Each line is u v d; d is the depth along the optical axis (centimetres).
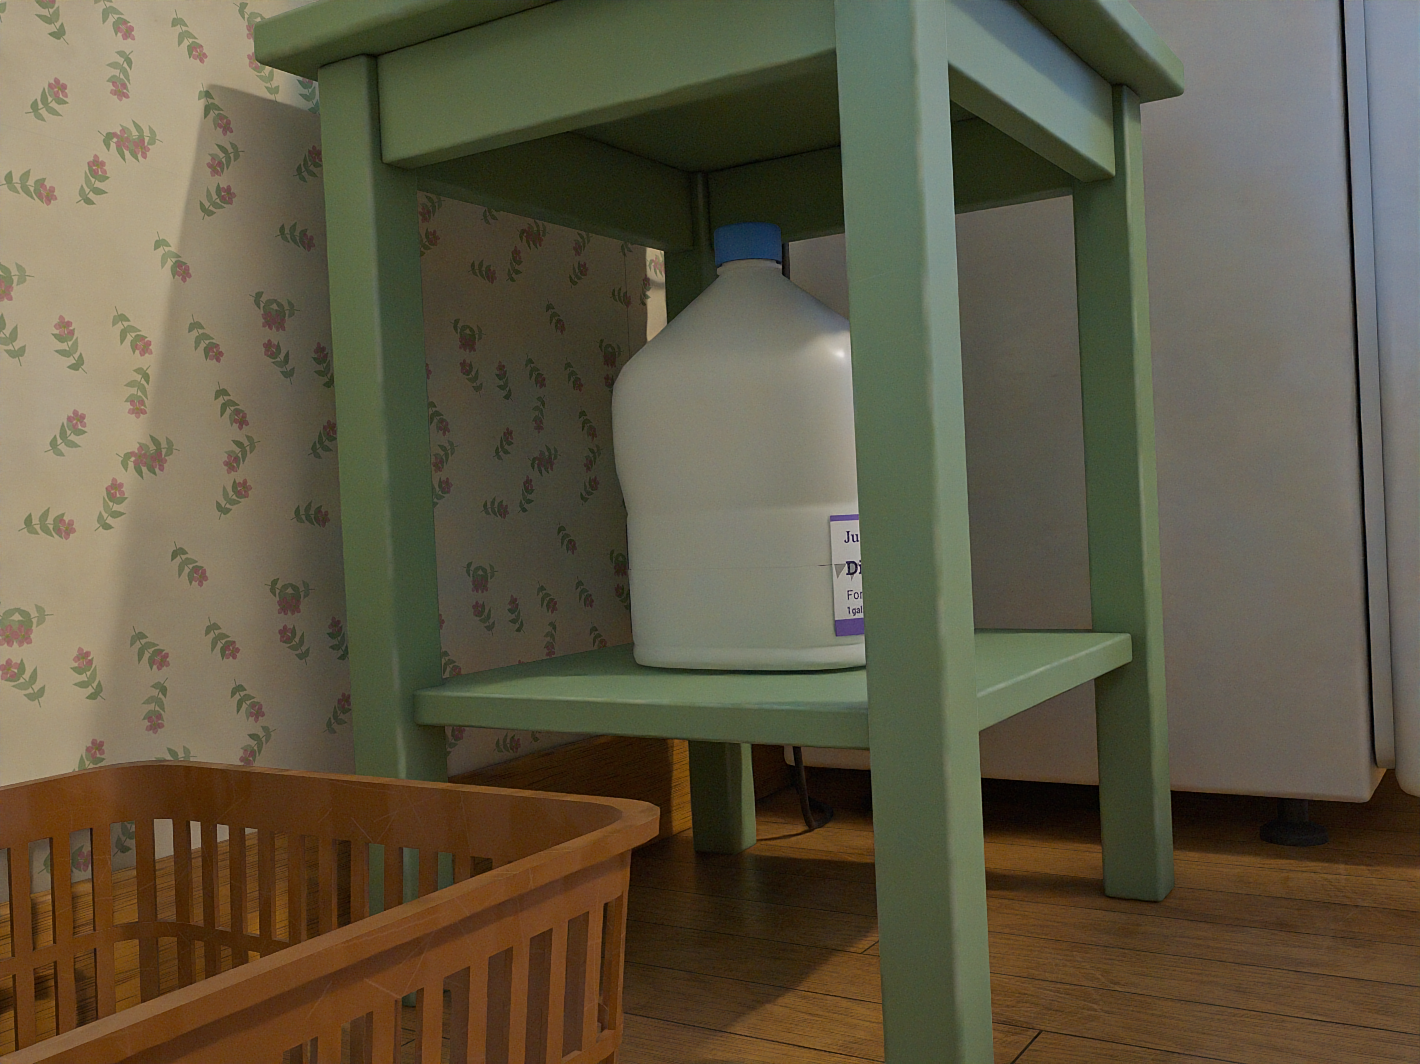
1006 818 93.2
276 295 66.3
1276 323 78.9
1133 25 65.3
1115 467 72.6
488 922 35.5
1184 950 64.9
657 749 91.1
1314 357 77.9
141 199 60.1
